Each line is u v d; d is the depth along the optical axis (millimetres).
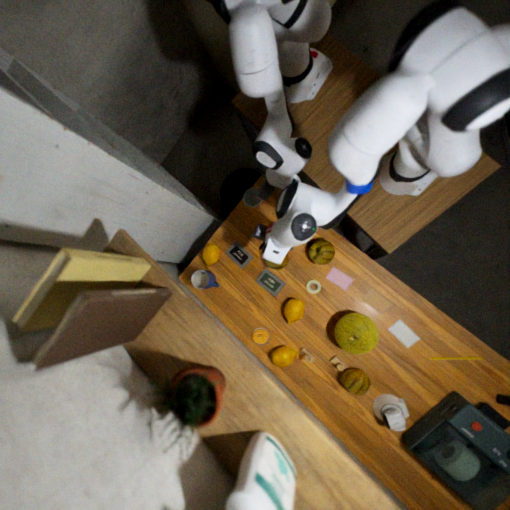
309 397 1128
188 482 499
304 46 985
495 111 433
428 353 1004
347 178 635
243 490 400
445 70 444
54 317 524
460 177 1000
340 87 1153
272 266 1134
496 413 885
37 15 1184
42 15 1195
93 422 471
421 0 1763
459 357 970
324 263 1077
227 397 586
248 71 685
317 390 1119
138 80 1703
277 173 961
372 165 584
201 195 2196
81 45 1370
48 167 628
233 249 1251
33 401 433
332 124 1155
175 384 533
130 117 1835
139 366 661
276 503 418
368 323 962
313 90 1179
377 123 492
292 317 1103
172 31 1652
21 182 607
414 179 934
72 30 1305
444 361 987
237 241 1264
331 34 1934
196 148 2233
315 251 1090
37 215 689
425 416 980
